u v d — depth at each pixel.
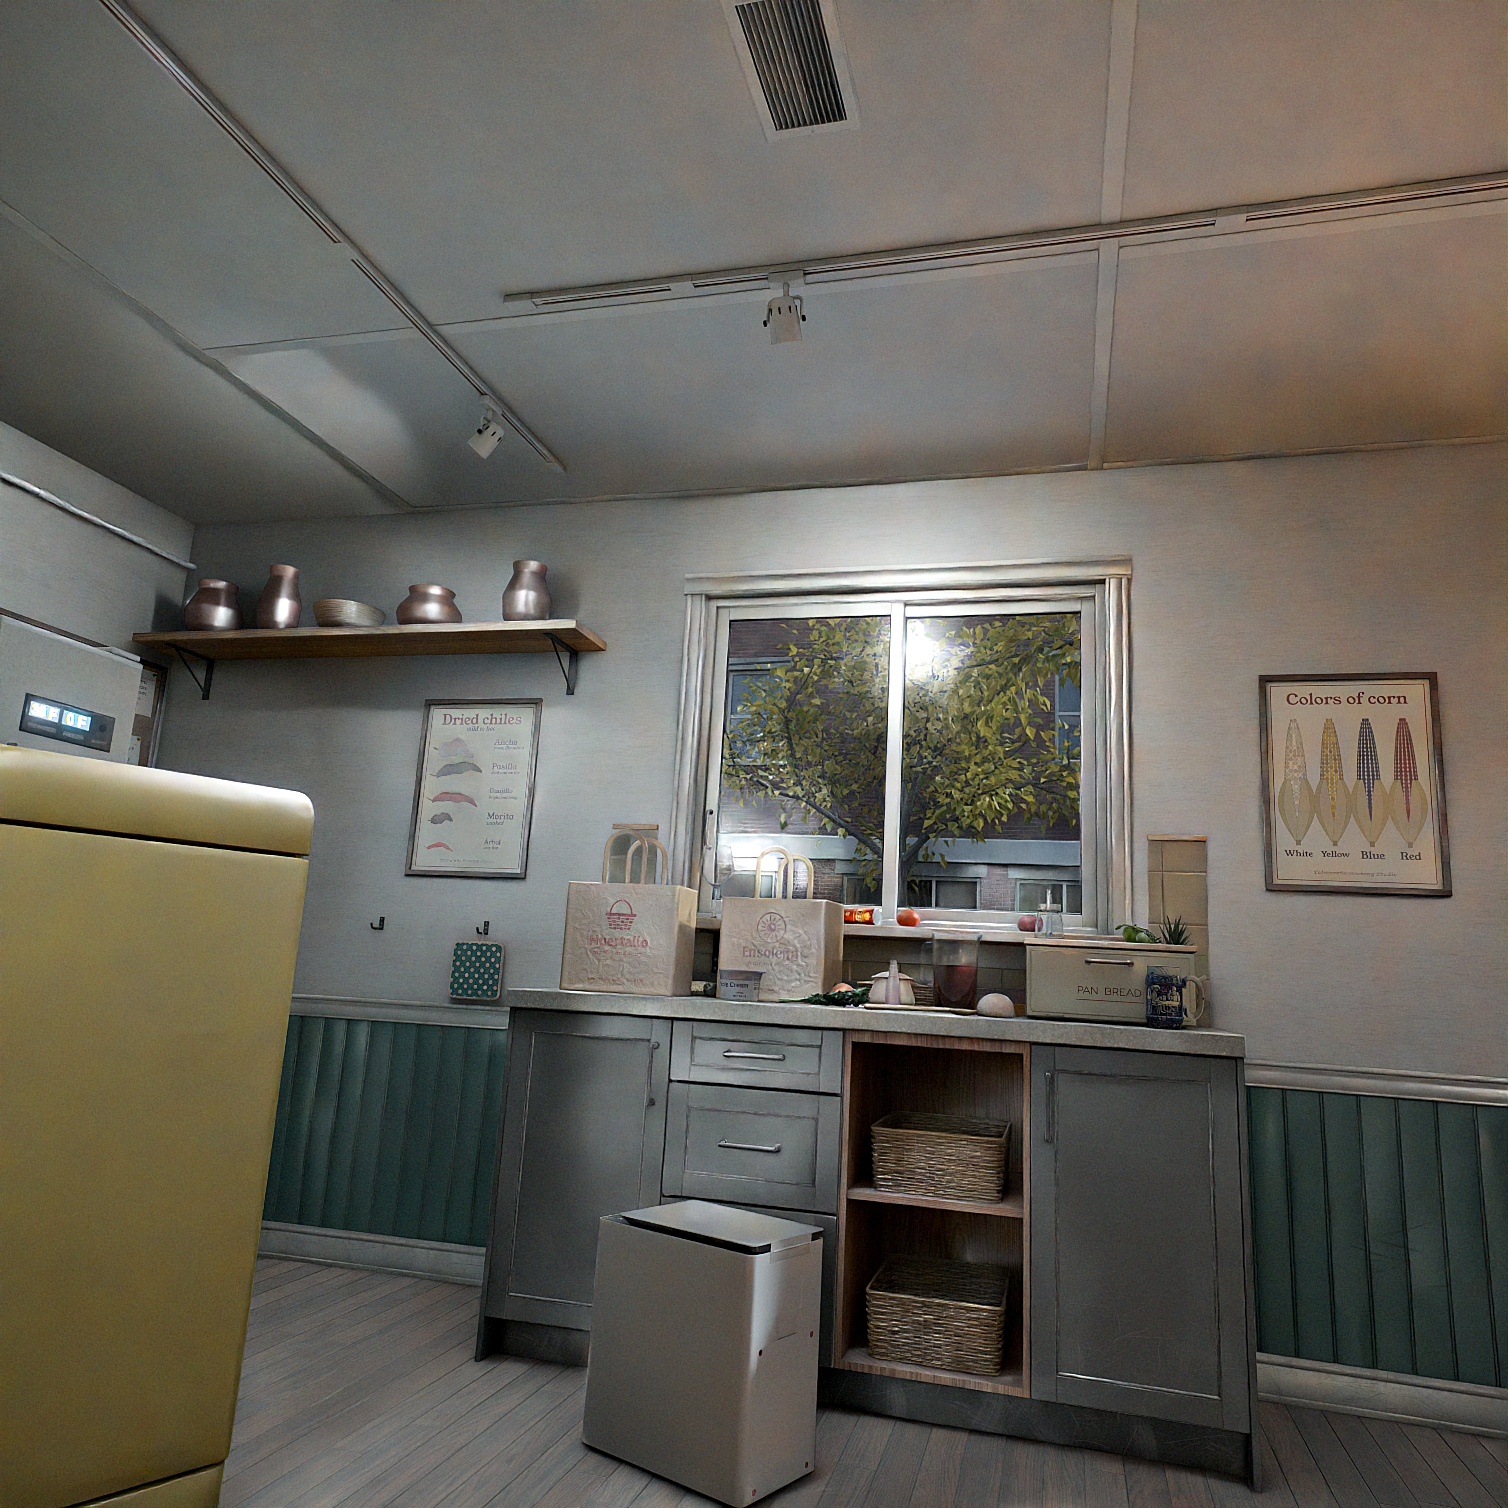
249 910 2.175
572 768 3.822
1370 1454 2.620
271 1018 2.184
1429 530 3.267
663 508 3.939
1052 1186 2.593
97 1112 1.945
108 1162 1.950
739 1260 2.229
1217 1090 2.546
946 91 2.105
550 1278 2.855
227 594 4.159
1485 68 2.005
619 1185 2.858
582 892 3.154
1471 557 3.223
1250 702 3.295
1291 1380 2.916
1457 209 2.343
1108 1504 2.270
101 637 4.044
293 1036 3.874
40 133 2.363
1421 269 2.539
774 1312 2.250
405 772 3.989
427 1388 2.667
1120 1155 2.573
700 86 2.125
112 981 1.983
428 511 4.184
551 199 2.457
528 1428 2.469
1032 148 2.234
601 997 2.944
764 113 2.176
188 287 2.869
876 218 2.457
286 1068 3.856
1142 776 3.330
